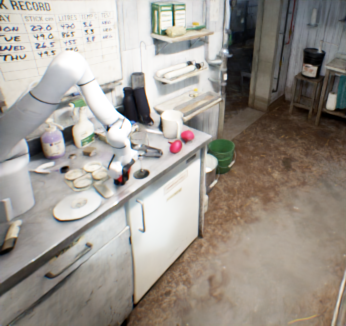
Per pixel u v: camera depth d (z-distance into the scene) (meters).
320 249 2.242
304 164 3.211
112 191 1.325
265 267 2.047
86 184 1.337
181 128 1.792
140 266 1.631
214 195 2.615
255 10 8.741
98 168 1.422
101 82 1.697
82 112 1.534
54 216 1.180
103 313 1.442
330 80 4.215
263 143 3.484
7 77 1.311
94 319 1.407
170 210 1.746
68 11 1.431
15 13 1.277
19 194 1.156
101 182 1.363
